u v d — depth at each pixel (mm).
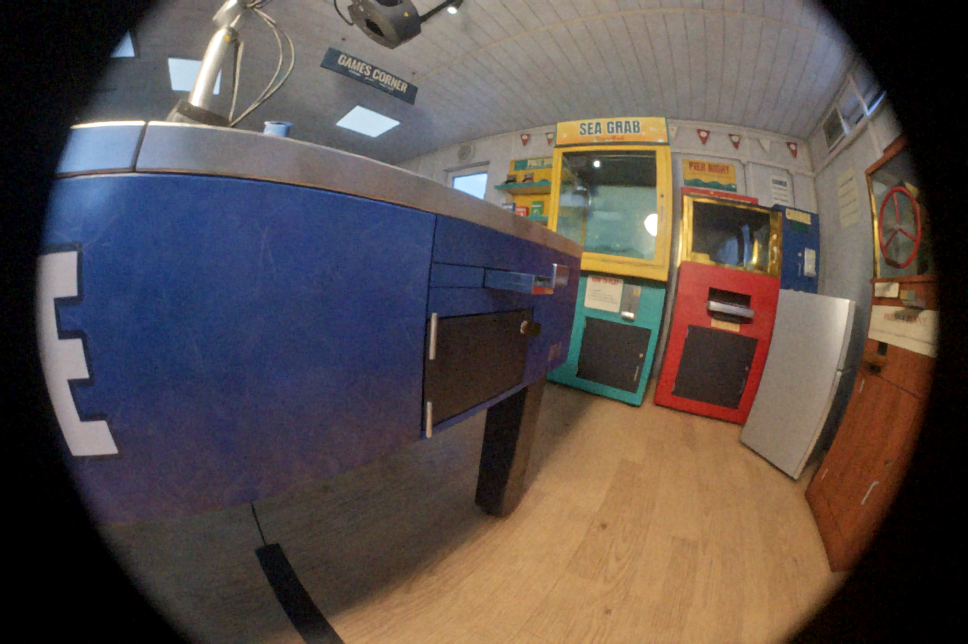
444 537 566
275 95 1588
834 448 328
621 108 1819
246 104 1550
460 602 362
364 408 236
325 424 202
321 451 198
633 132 1335
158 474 67
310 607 238
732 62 737
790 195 1132
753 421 876
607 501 723
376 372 243
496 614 334
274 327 160
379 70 1434
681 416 1315
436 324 287
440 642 245
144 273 72
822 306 557
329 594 296
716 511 548
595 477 860
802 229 956
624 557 475
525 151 2648
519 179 2702
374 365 240
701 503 613
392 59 1460
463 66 1596
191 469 94
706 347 1278
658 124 1226
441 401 325
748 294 1101
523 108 2186
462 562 487
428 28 1141
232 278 129
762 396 859
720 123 1415
